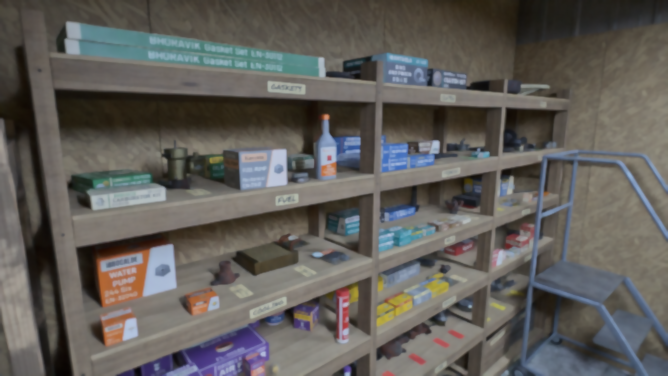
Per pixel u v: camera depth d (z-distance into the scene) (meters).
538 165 2.966
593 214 2.710
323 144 1.296
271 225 1.721
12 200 0.577
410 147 2.131
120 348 0.935
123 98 1.224
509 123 3.042
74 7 1.140
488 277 2.240
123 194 0.924
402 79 1.520
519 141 2.662
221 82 1.006
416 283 2.096
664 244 2.418
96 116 1.217
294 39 1.659
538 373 2.495
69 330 0.857
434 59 2.336
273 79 1.108
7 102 1.072
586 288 2.357
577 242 2.814
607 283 2.428
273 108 1.640
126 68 0.857
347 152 1.850
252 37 1.529
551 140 2.871
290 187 1.202
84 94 1.154
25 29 0.734
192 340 1.059
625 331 2.311
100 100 1.218
